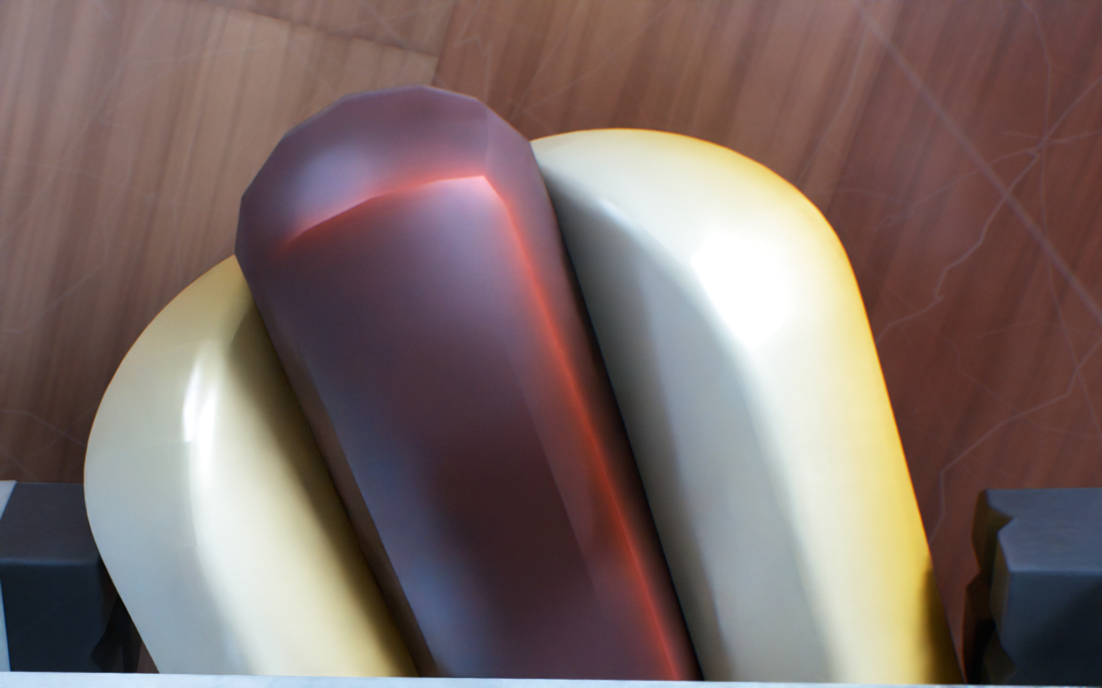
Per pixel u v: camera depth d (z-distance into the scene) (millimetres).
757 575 190
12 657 205
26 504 209
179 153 215
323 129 171
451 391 175
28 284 221
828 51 212
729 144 216
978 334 225
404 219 167
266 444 184
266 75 212
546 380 178
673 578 198
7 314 222
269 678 166
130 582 190
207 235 219
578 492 184
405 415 177
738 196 177
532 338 175
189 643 190
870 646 194
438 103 171
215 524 181
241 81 212
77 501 209
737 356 174
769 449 179
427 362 173
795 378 177
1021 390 228
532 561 187
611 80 213
